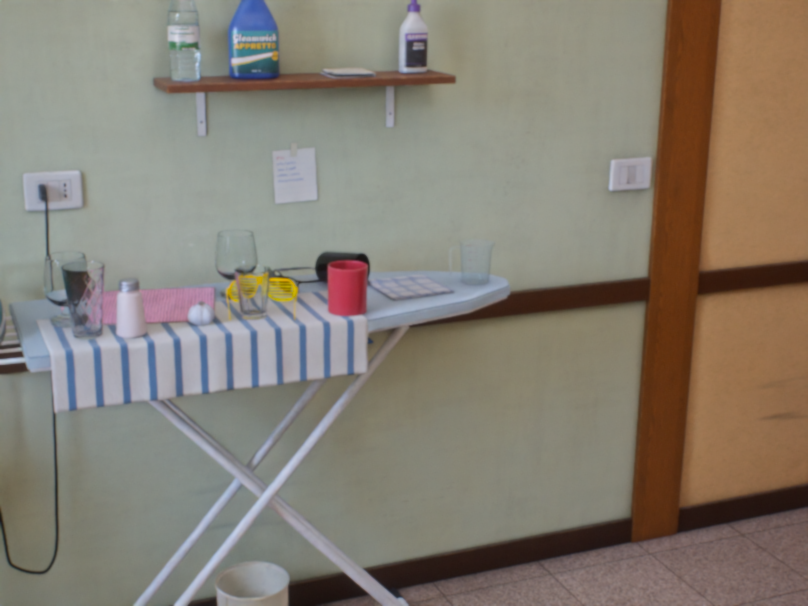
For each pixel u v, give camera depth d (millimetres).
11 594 2726
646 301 3175
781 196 3256
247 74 2512
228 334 2308
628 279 3130
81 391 2225
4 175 2474
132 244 2614
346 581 3044
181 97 2569
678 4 2951
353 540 3034
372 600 3058
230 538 2551
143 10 2491
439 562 3138
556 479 3225
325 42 2656
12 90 2435
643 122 3026
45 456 2669
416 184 2833
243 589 2842
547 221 2997
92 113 2508
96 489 2735
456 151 2850
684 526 3428
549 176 2964
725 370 3346
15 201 2496
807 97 3199
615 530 3335
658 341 3207
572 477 3244
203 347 2293
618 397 3230
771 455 3498
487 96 2842
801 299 3381
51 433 2660
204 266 2690
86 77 2483
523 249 2993
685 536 3409
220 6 2548
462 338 2995
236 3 2559
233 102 2614
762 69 3120
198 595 2908
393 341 2566
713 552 3320
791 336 3404
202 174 2631
